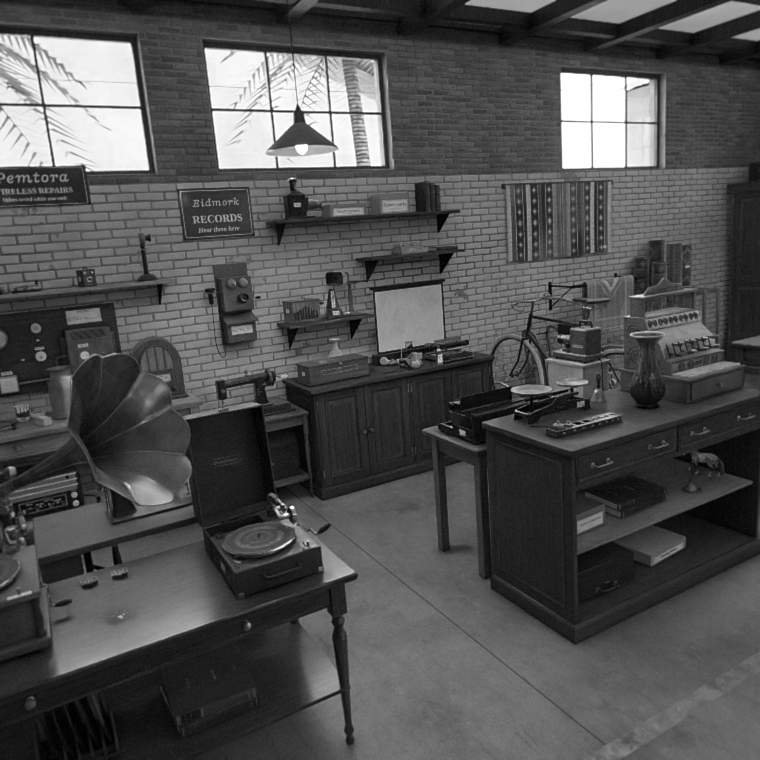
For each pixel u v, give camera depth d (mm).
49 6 3847
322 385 4555
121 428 2056
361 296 5131
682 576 3130
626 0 4963
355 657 2834
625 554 3049
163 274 4374
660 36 5776
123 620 2013
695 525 3600
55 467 1978
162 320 4415
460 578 3414
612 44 5711
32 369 4041
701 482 3401
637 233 6560
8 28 3821
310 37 4643
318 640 2976
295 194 4575
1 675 1788
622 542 3350
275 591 2113
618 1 4971
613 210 6350
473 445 3276
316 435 4511
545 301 6083
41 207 3971
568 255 6112
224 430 2542
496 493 3141
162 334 4425
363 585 3420
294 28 4576
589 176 6130
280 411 4513
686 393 3125
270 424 4415
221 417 2535
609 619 2892
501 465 3072
